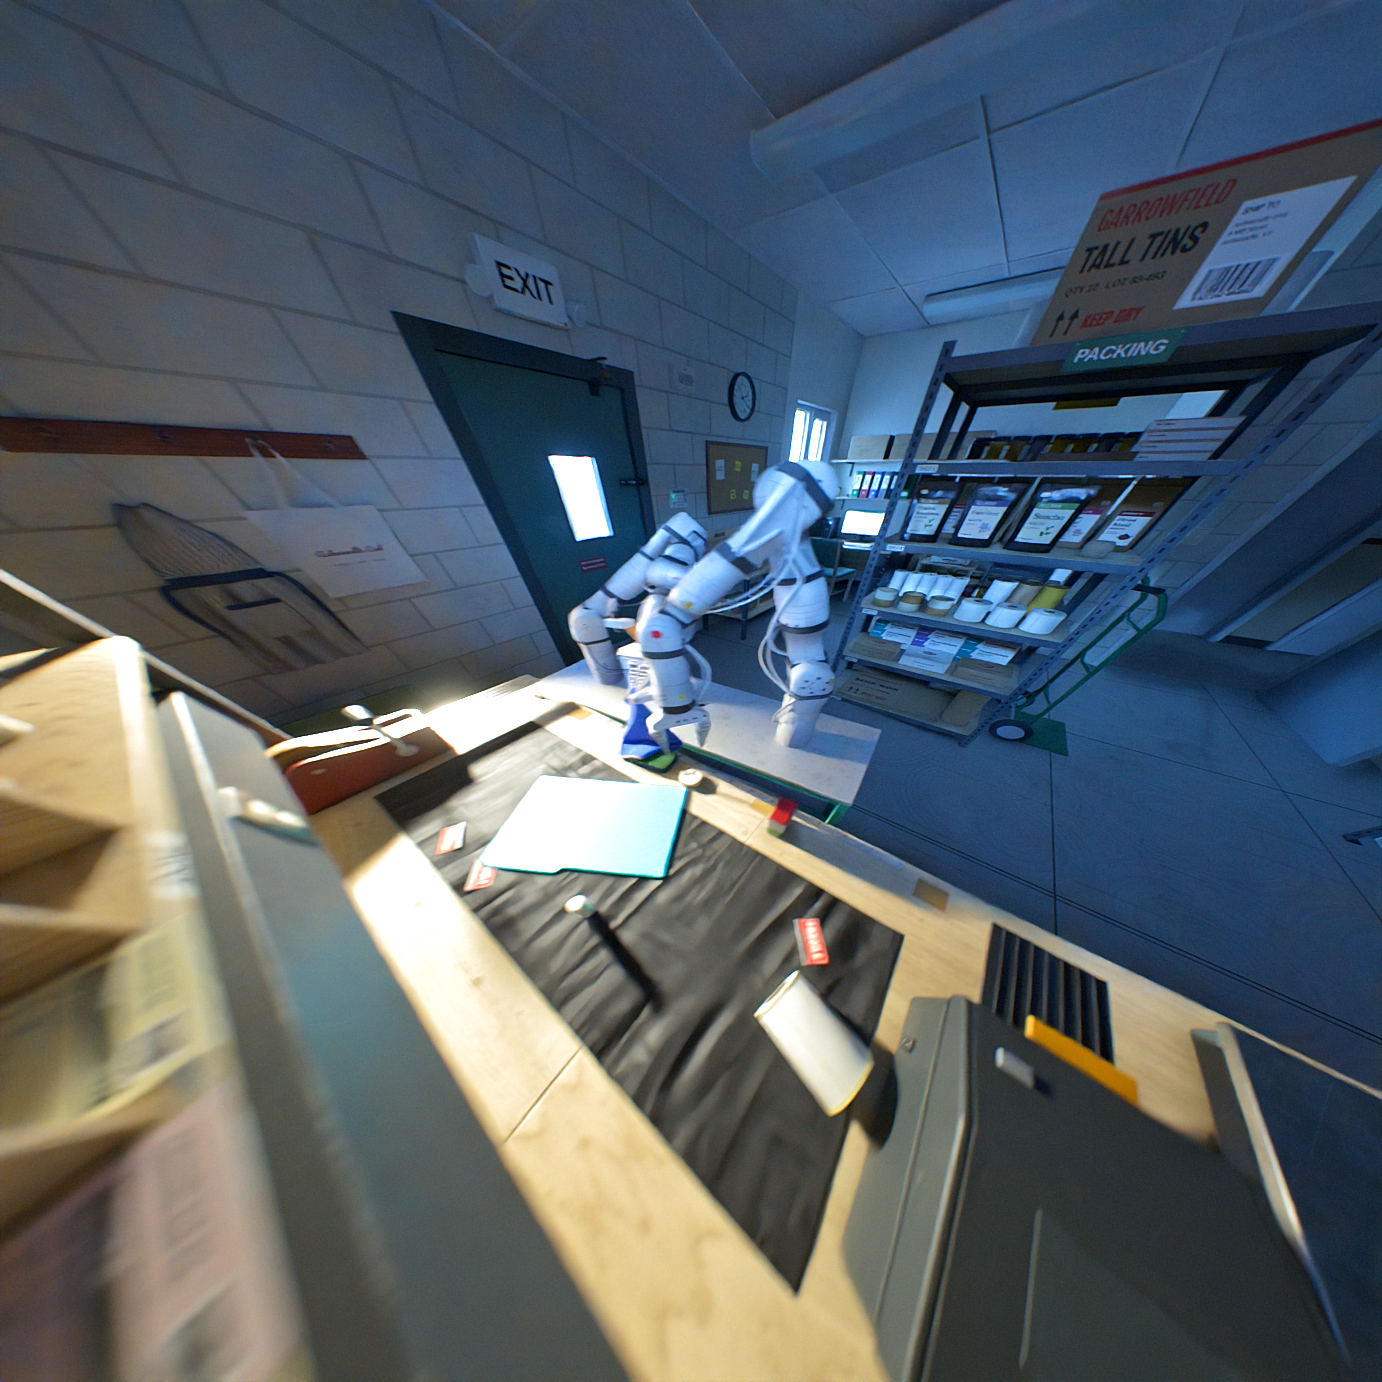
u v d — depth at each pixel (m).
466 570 1.597
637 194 1.419
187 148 0.776
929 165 1.369
